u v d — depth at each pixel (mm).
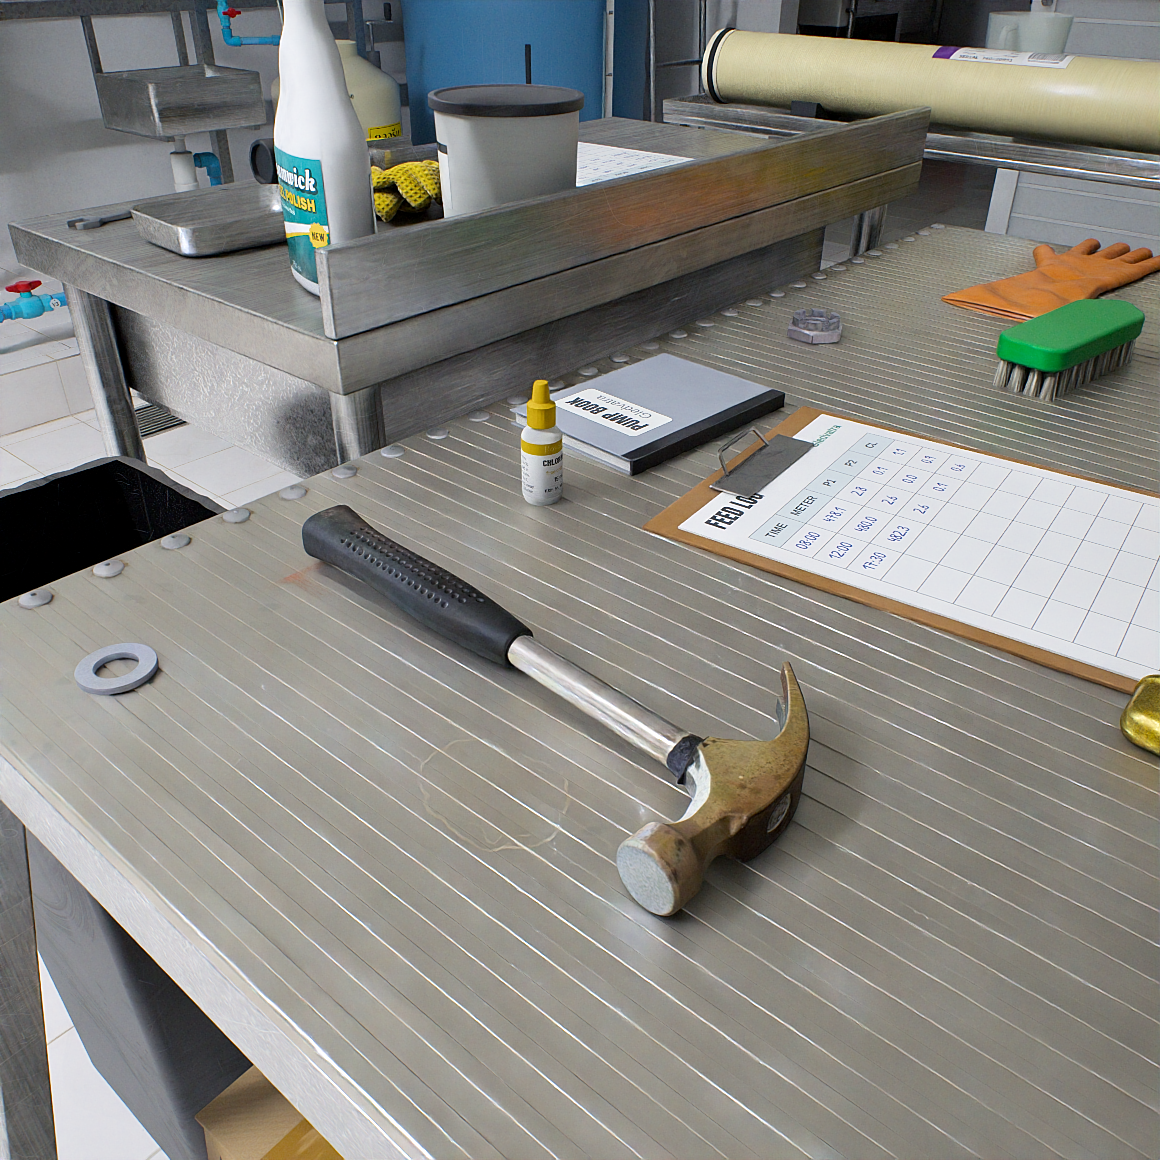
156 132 2867
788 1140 311
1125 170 1202
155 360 1007
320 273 676
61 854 469
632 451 691
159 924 402
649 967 362
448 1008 348
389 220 959
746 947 369
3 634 528
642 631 535
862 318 970
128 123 2940
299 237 761
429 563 539
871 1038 340
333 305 684
